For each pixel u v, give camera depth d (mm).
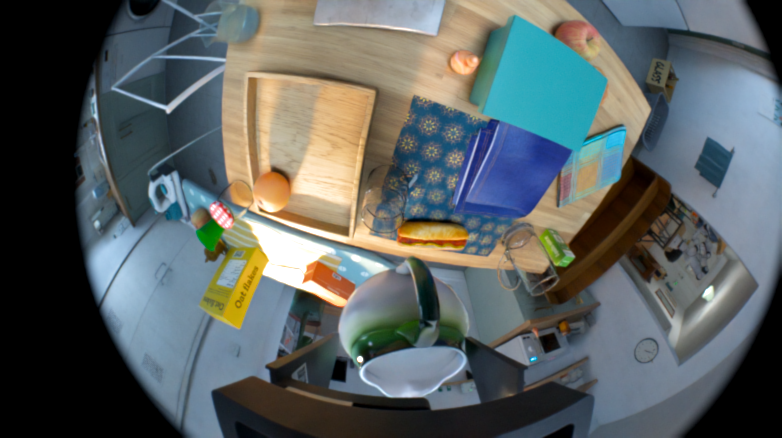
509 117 236
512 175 374
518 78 211
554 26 243
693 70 627
